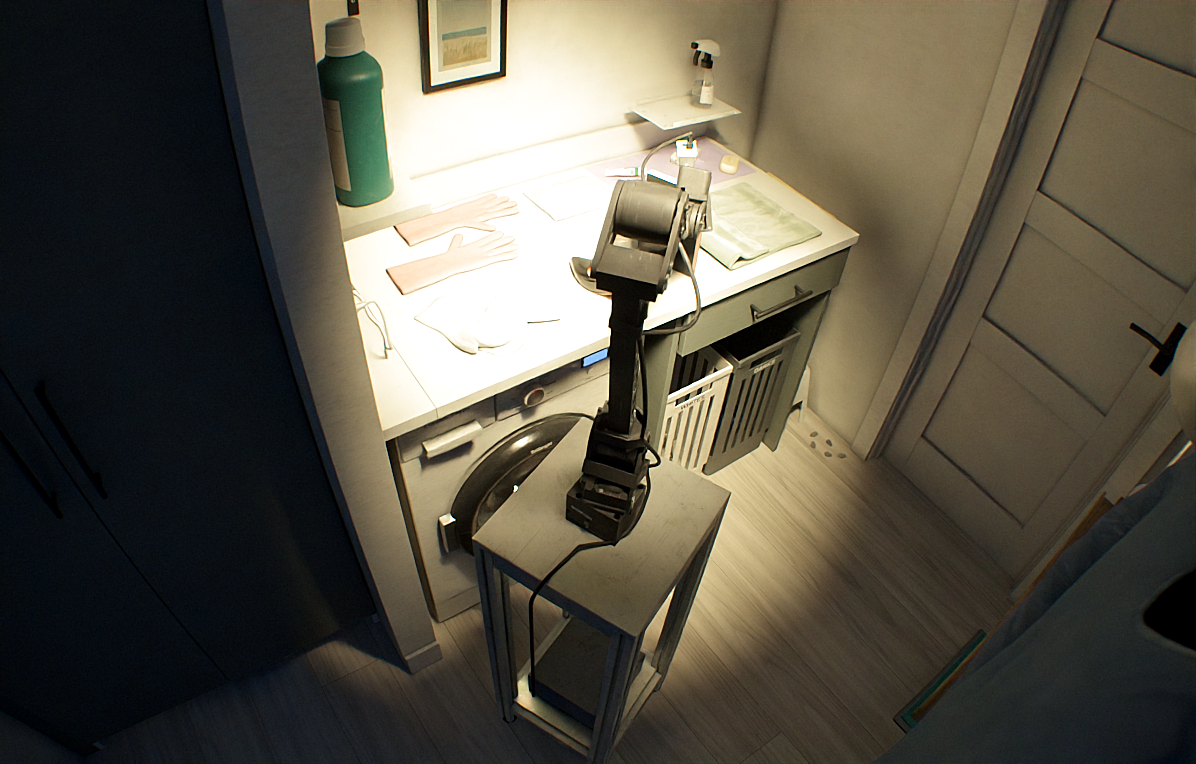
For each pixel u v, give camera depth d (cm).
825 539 219.5
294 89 75.8
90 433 101.5
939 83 164.2
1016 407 189.9
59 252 82.0
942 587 207.3
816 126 206.4
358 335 105.0
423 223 168.1
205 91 82.5
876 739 172.4
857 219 208.0
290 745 162.8
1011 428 193.8
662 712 178.1
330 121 91.4
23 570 106.6
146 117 79.4
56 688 128.1
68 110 72.1
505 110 170.8
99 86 72.9
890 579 209.4
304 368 102.6
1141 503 42.9
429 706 175.2
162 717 162.2
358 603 176.7
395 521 138.2
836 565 212.7
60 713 133.3
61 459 100.3
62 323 88.1
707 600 202.9
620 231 81.6
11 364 85.9
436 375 133.9
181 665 149.6
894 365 215.5
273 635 163.9
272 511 138.6
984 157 161.0
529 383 148.4
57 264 82.7
